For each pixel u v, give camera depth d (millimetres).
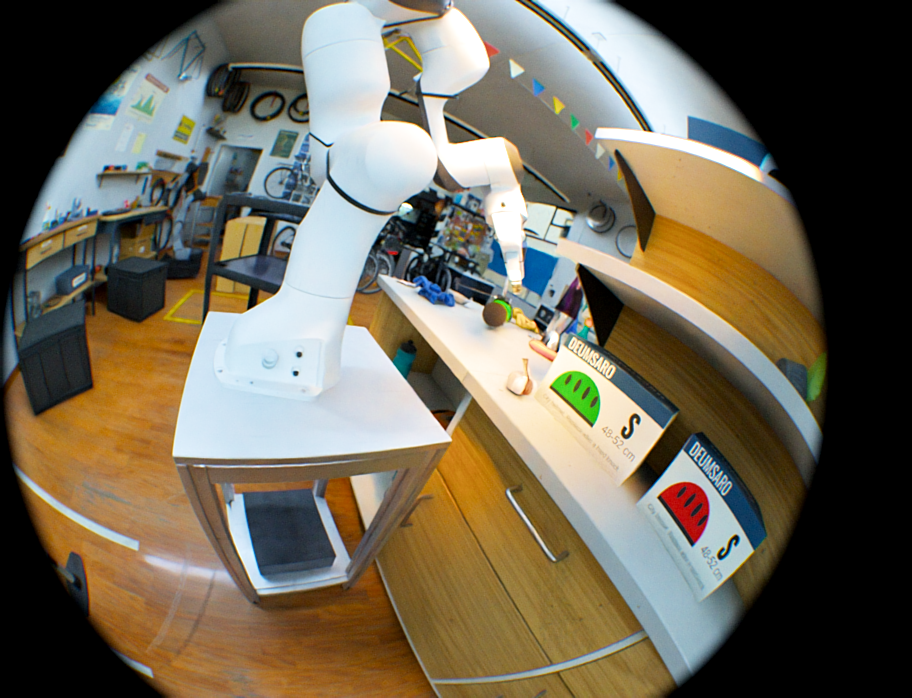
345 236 312
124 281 1191
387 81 211
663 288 254
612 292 511
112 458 595
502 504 426
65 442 385
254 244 2392
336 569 698
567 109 1813
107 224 903
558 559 277
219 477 250
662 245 436
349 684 393
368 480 1149
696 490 204
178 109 1146
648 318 484
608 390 380
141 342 1256
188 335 1596
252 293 1728
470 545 468
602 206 3641
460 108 2951
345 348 562
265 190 3746
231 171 4199
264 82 2361
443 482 581
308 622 574
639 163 300
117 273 1132
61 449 339
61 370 455
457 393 1156
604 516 262
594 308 514
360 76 183
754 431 197
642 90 708
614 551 210
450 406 1157
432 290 951
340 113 241
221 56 951
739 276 238
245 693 195
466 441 537
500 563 392
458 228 5772
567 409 447
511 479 421
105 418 693
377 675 455
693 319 213
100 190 699
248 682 247
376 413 418
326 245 314
